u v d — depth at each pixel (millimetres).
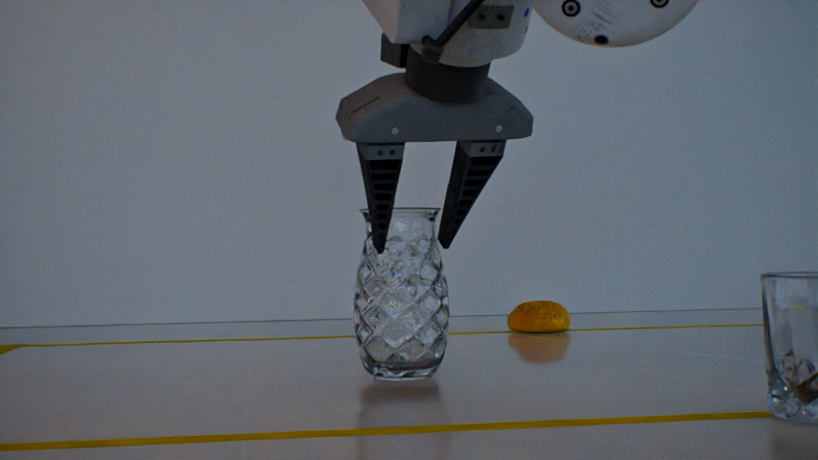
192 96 1412
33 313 1373
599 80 1507
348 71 1447
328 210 1439
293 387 789
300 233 1433
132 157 1397
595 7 509
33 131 1377
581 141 1501
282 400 726
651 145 1518
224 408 695
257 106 1426
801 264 1554
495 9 657
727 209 1536
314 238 1436
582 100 1502
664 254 1519
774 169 1550
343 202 1443
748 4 1547
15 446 574
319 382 814
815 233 1559
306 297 1433
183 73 1410
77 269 1383
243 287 1419
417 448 556
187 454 548
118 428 626
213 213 1414
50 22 1383
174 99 1408
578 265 1497
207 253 1411
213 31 1418
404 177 1458
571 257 1496
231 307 1416
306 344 1106
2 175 1370
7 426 638
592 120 1504
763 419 629
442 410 676
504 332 1211
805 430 592
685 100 1528
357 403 709
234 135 1420
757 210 1544
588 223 1501
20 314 1370
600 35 534
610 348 1029
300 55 1437
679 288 1522
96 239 1388
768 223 1547
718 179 1535
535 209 1488
